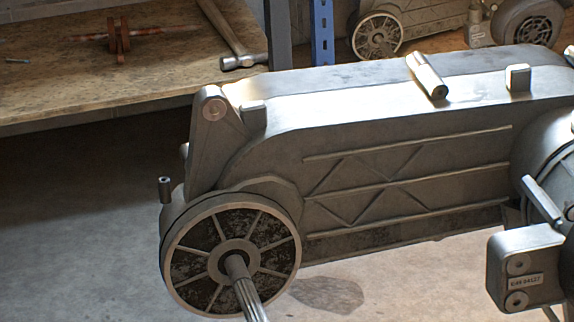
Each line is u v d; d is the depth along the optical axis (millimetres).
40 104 2801
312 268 2840
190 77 2866
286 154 1214
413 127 1233
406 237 1292
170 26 2968
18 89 2857
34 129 3336
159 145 3264
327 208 1254
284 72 1293
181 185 1254
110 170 3183
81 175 3171
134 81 2863
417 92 1255
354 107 1231
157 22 3081
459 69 1295
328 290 2775
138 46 2990
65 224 3012
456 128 1246
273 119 1216
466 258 2844
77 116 3348
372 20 3169
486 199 1295
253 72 2871
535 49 1338
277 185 1218
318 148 1219
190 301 1237
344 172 1239
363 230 1276
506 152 1273
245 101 1254
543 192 1190
